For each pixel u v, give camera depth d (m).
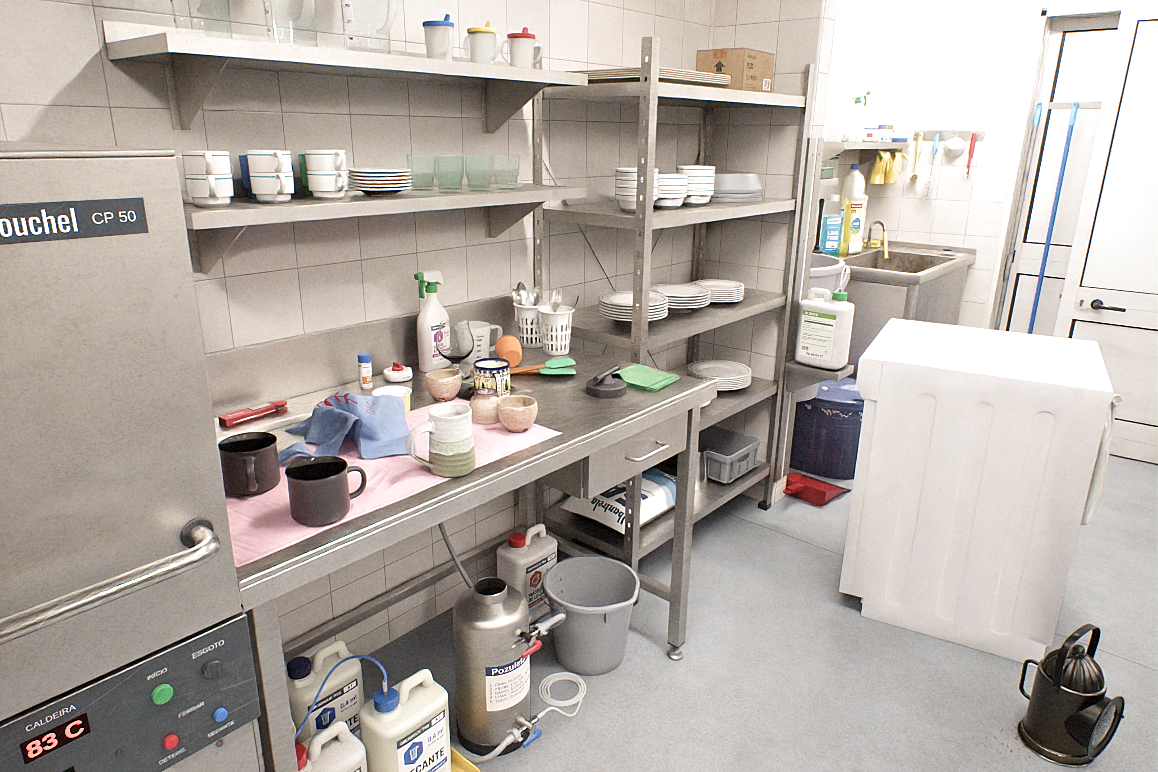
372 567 2.241
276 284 1.831
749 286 3.105
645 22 2.643
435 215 2.142
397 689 1.778
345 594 2.188
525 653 1.776
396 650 2.322
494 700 1.881
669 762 1.920
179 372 0.941
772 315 3.066
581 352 2.324
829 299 2.948
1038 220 3.983
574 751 1.950
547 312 2.234
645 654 2.317
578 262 2.646
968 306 4.198
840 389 3.550
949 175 4.113
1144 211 3.516
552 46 2.340
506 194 1.948
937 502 2.298
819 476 3.546
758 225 3.018
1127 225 3.567
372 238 2.004
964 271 4.053
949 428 2.225
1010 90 3.841
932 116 4.102
